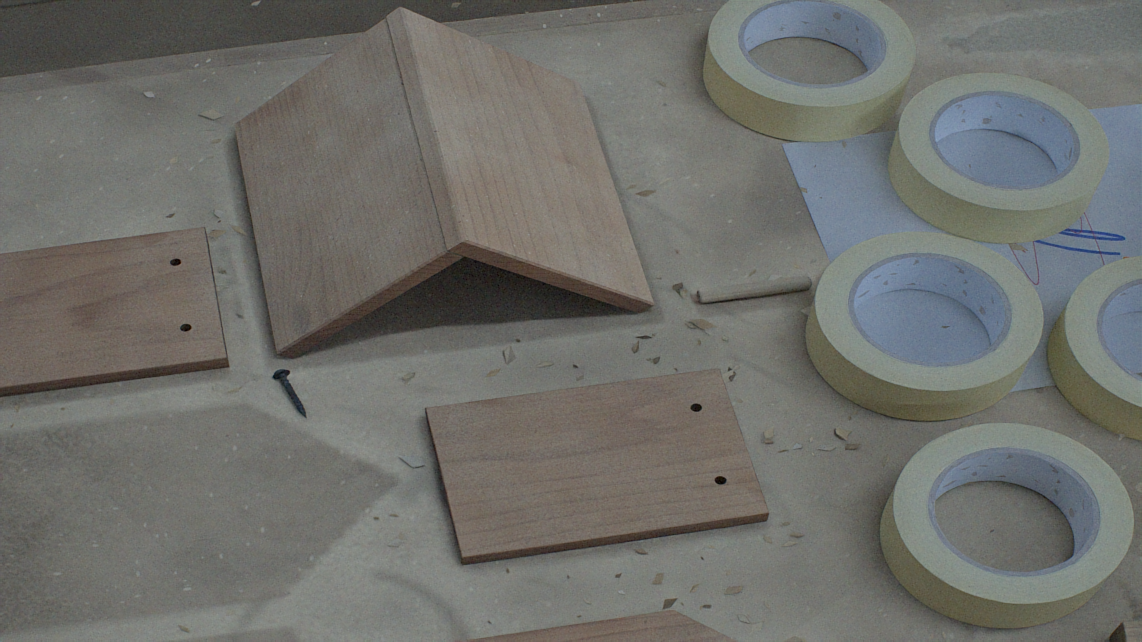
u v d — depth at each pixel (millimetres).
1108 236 1092
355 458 997
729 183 1109
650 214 1094
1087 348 1001
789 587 959
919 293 1065
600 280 1021
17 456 992
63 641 931
